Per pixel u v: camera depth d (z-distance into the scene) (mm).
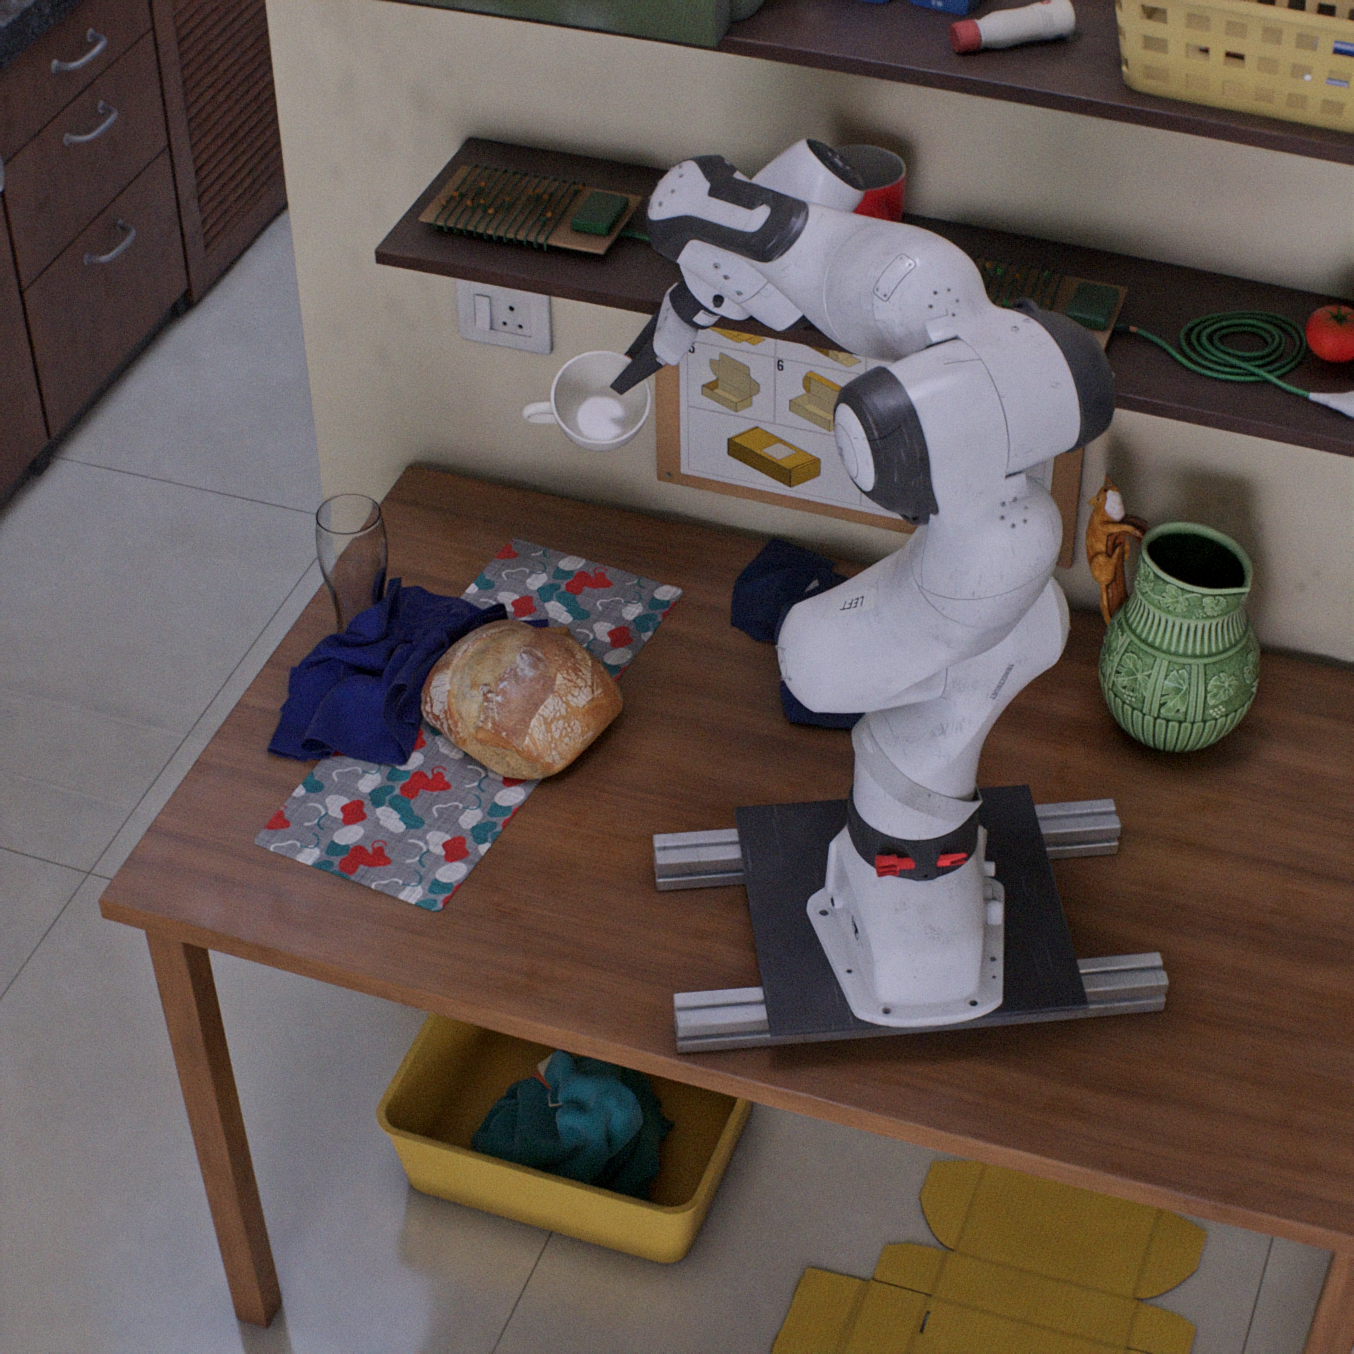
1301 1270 3083
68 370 4267
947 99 2520
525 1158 3121
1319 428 2343
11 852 3643
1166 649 2572
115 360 4413
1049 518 1962
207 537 4169
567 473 3011
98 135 4093
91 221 4230
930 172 2581
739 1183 3203
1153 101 2194
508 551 2934
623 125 2672
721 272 2245
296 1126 3275
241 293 4700
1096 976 2407
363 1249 3132
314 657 2744
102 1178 3212
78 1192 3196
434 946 2492
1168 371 2410
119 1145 3252
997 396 1903
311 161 2843
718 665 2789
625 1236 3089
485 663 2649
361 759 2682
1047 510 1963
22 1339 3029
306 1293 3083
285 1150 3246
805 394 2802
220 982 3458
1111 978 2396
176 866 2574
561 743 2630
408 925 2513
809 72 2554
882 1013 2351
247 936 2503
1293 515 2693
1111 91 2207
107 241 4289
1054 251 2566
